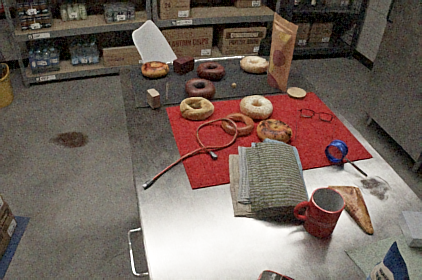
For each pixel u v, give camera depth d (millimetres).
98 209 2002
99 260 1740
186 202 884
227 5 3423
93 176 2211
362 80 3397
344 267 747
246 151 989
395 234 819
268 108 1162
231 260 757
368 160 1036
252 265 748
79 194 2086
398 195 923
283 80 1311
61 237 1835
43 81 3163
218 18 3135
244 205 873
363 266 747
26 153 2359
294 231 823
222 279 720
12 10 2934
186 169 973
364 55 3648
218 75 1358
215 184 931
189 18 3069
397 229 831
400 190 939
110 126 2635
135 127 1123
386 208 885
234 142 1073
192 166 983
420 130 2114
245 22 3443
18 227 1860
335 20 3913
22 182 2140
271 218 852
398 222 848
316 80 3337
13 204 1995
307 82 1405
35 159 2315
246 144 1068
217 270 736
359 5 3573
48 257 1732
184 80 1369
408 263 752
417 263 752
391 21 2183
